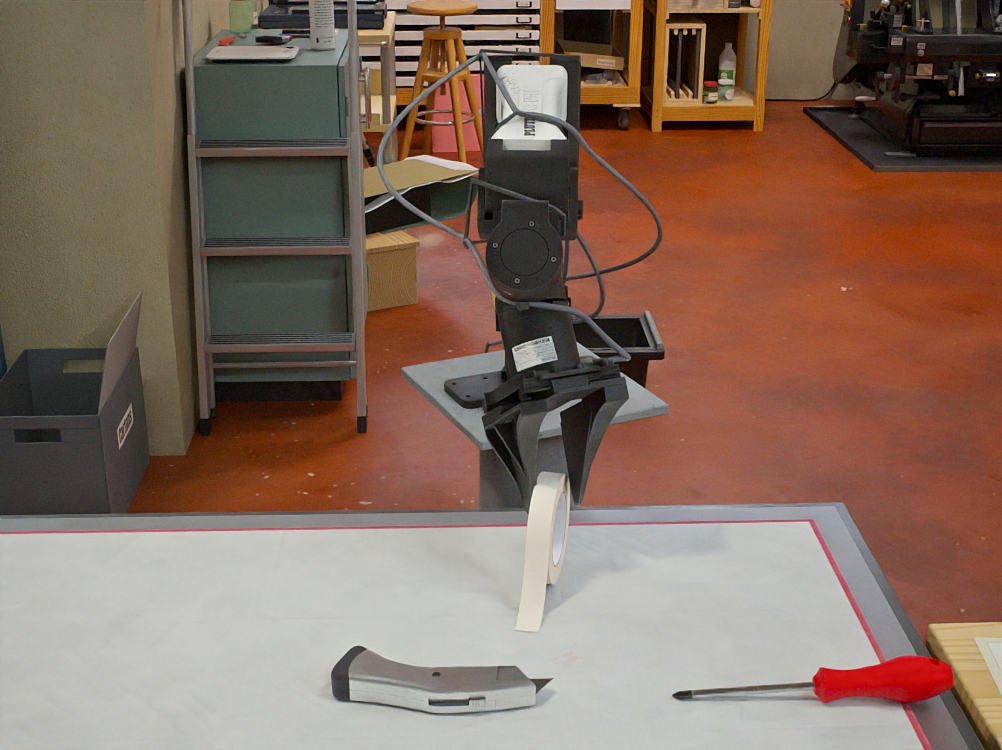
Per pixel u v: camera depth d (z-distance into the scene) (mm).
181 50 3426
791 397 3758
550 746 926
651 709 965
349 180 3534
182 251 3414
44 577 1128
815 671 1007
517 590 1112
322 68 3391
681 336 4191
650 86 7289
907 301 4493
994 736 1003
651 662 1018
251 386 3708
